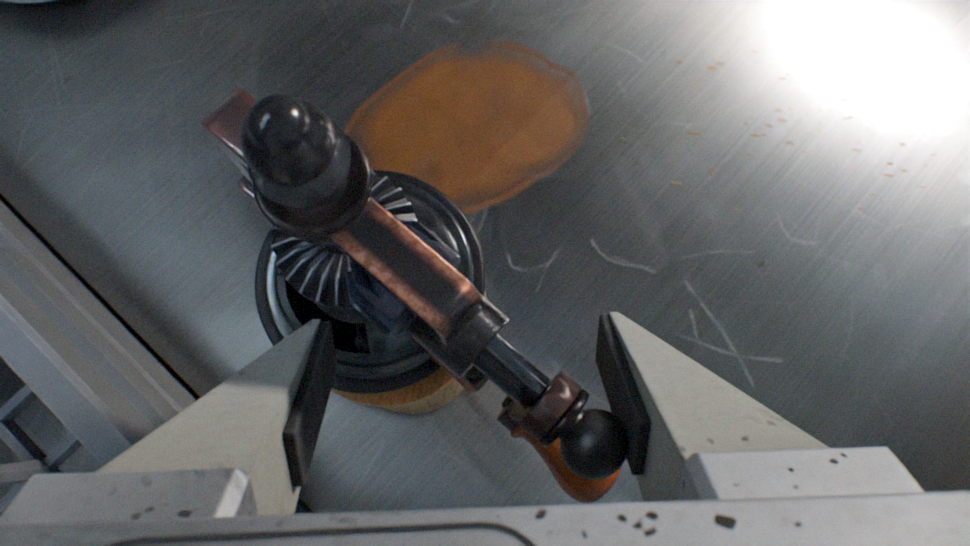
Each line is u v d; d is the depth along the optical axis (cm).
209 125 10.2
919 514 6.0
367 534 5.8
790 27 36.3
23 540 5.8
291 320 15.2
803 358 31.9
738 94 35.2
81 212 32.2
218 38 34.8
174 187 32.7
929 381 31.8
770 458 8.1
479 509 6.1
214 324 31.1
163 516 7.3
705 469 7.9
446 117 34.1
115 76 34.0
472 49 35.2
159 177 32.8
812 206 33.8
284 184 8.3
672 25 36.1
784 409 31.2
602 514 6.0
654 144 34.3
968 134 35.2
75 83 33.8
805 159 34.4
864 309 32.6
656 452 9.8
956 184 34.4
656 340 11.7
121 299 31.2
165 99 33.8
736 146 34.5
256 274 16.0
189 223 32.3
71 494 7.6
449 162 33.5
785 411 31.2
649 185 33.7
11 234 28.9
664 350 11.3
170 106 33.7
